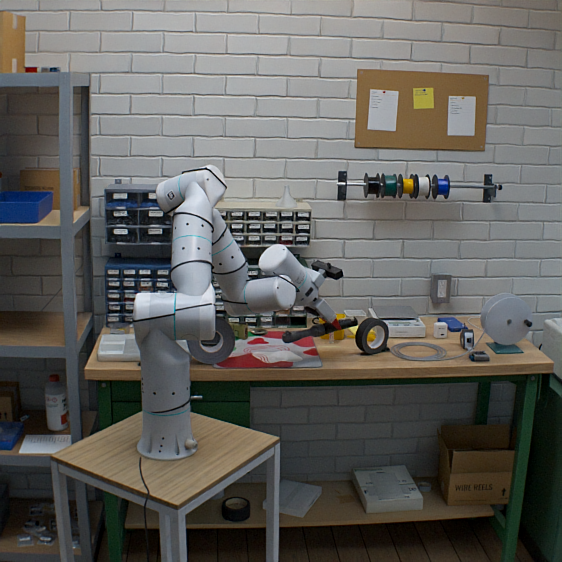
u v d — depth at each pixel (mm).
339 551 2943
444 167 2966
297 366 2447
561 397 2714
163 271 2748
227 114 2826
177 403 1957
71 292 2448
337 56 2840
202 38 2766
